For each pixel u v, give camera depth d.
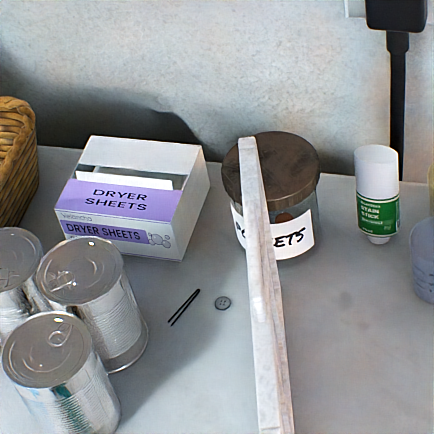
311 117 1.164
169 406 0.871
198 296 0.948
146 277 0.972
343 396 0.852
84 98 1.246
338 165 1.214
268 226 0.857
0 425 0.881
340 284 0.933
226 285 0.952
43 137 1.328
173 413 0.865
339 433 0.828
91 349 0.790
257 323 0.672
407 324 0.891
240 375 0.882
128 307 0.864
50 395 0.779
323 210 0.997
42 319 0.818
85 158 1.010
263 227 0.730
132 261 0.989
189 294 0.951
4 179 0.964
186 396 0.875
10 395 0.902
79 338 0.800
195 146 0.998
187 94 1.191
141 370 0.900
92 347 0.797
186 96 1.194
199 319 0.929
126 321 0.868
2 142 1.077
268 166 0.905
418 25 0.969
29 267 0.859
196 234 1.000
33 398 0.786
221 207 1.020
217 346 0.906
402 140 1.101
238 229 0.945
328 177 1.026
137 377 0.896
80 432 0.828
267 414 0.624
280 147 0.919
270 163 0.907
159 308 0.945
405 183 1.006
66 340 0.801
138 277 0.974
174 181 0.997
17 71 1.241
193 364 0.897
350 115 1.144
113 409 0.850
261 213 0.738
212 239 0.993
